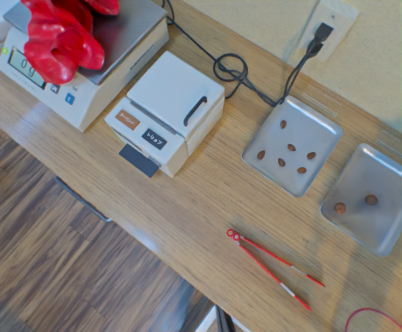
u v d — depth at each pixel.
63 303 1.301
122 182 0.601
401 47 0.480
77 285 1.322
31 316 1.286
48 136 0.631
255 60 0.688
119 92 0.662
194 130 0.518
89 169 0.609
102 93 0.592
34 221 1.406
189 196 0.593
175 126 0.502
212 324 1.276
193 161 0.615
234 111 0.649
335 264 0.555
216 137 0.631
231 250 0.562
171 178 0.604
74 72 0.534
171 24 0.707
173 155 0.496
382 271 0.551
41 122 0.641
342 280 0.546
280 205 0.588
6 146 1.519
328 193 0.575
